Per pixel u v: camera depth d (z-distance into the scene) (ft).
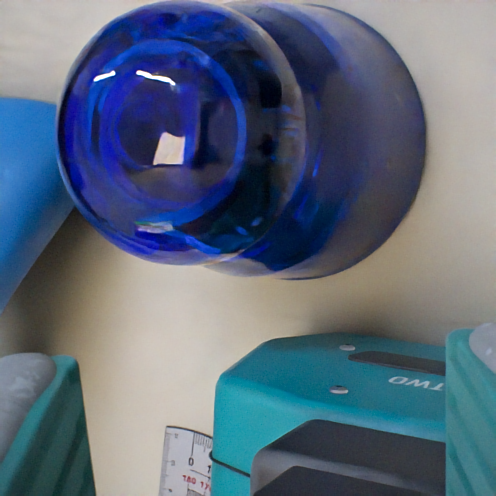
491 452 0.259
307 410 0.646
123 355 1.059
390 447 0.570
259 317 0.976
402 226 0.898
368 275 0.917
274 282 0.965
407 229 0.895
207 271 1.000
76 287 1.082
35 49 1.084
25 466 0.248
